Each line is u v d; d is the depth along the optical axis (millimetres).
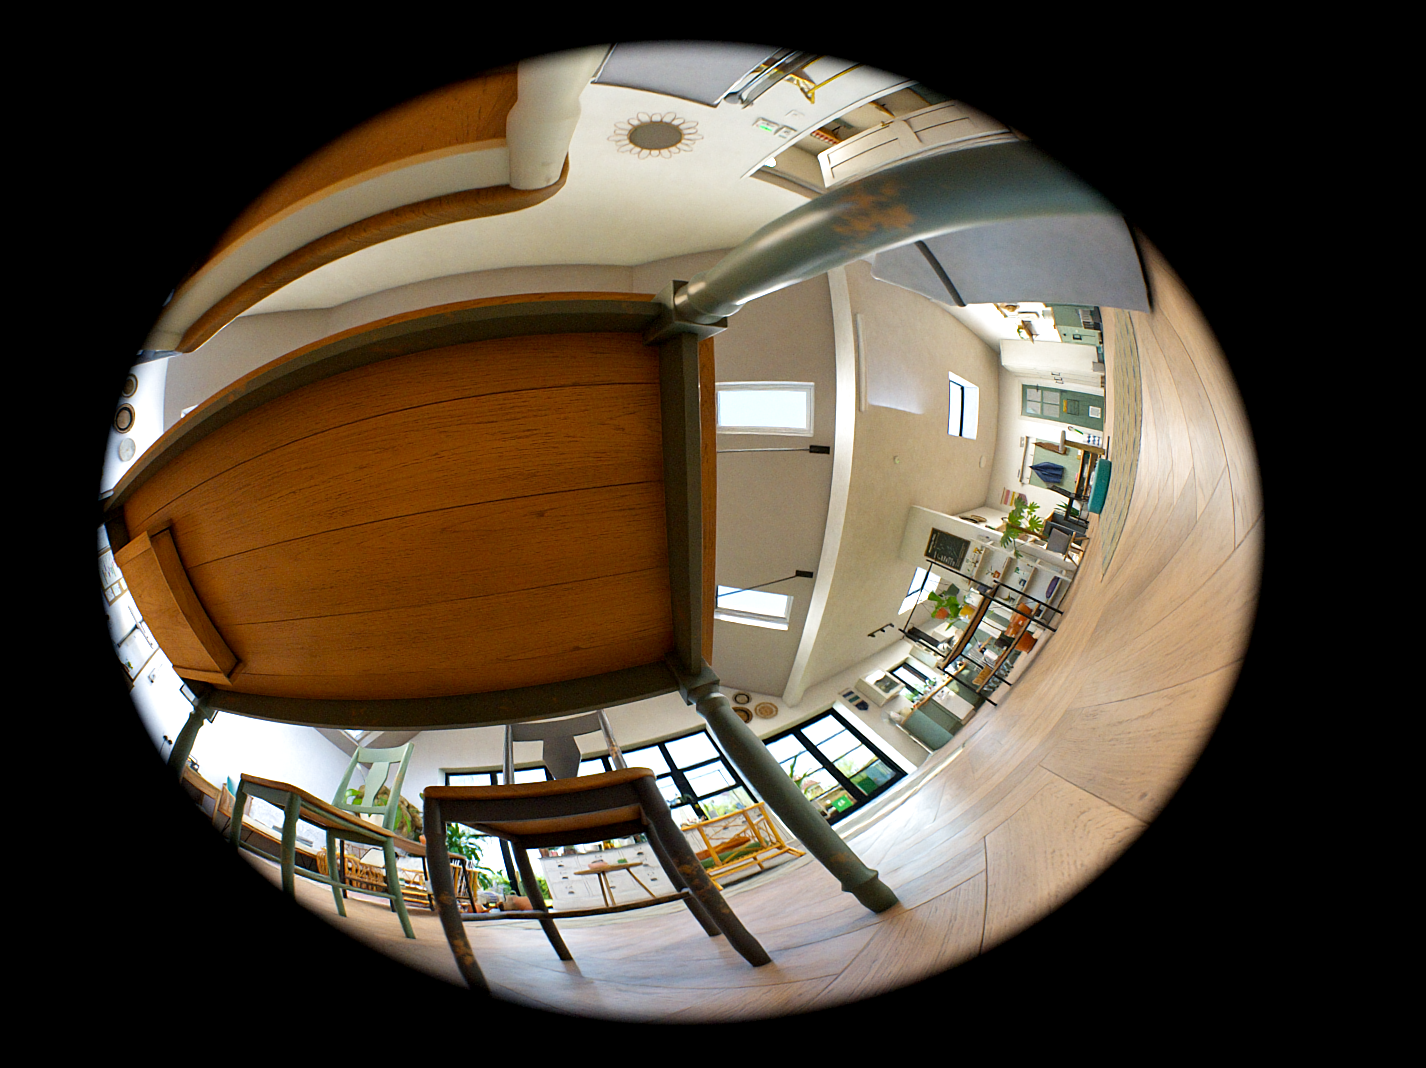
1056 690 405
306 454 269
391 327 210
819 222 106
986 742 721
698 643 568
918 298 2726
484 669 528
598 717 934
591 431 449
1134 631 151
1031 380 3552
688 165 956
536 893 238
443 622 463
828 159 883
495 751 3587
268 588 278
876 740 3752
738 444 3528
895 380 3068
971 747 922
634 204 1525
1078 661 375
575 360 396
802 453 3298
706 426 511
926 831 305
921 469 3872
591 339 390
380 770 566
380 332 206
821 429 3109
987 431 4575
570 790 352
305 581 322
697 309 289
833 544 3396
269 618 285
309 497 293
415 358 301
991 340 3469
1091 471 2881
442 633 469
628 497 511
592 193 1269
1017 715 626
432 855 150
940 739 3039
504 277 2439
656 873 1749
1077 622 650
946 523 3549
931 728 3245
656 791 369
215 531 179
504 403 384
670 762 3897
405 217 64
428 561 420
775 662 4623
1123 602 252
